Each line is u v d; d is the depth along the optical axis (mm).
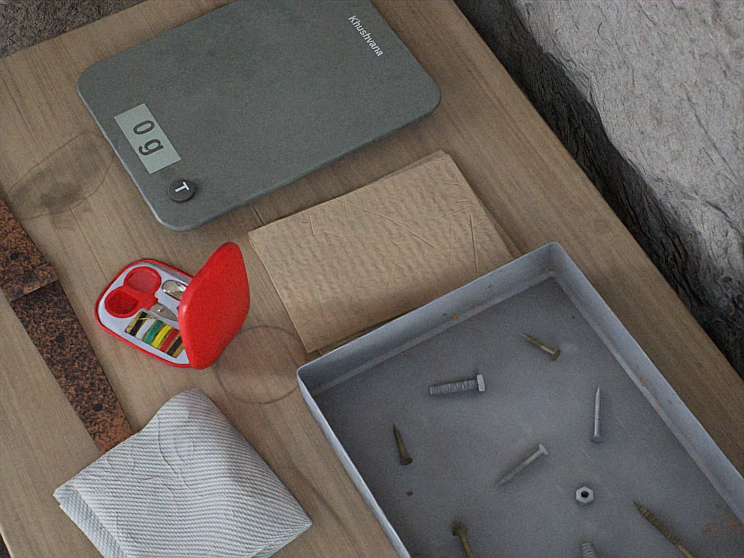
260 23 1154
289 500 944
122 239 1073
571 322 1012
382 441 971
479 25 1279
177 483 955
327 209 1070
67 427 992
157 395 1002
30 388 1010
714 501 936
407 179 1081
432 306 992
